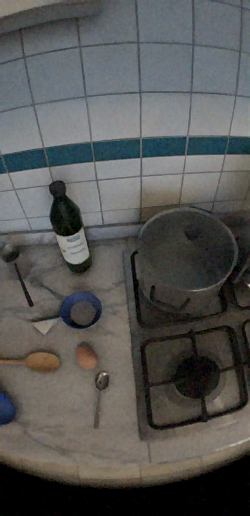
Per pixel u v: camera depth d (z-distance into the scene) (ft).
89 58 1.205
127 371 1.462
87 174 1.809
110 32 1.094
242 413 1.082
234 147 1.682
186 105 1.449
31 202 1.963
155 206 2.085
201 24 1.041
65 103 1.402
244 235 1.696
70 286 1.975
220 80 1.310
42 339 1.650
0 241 2.236
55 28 1.044
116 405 1.282
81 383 1.408
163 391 1.317
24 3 0.256
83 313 1.782
